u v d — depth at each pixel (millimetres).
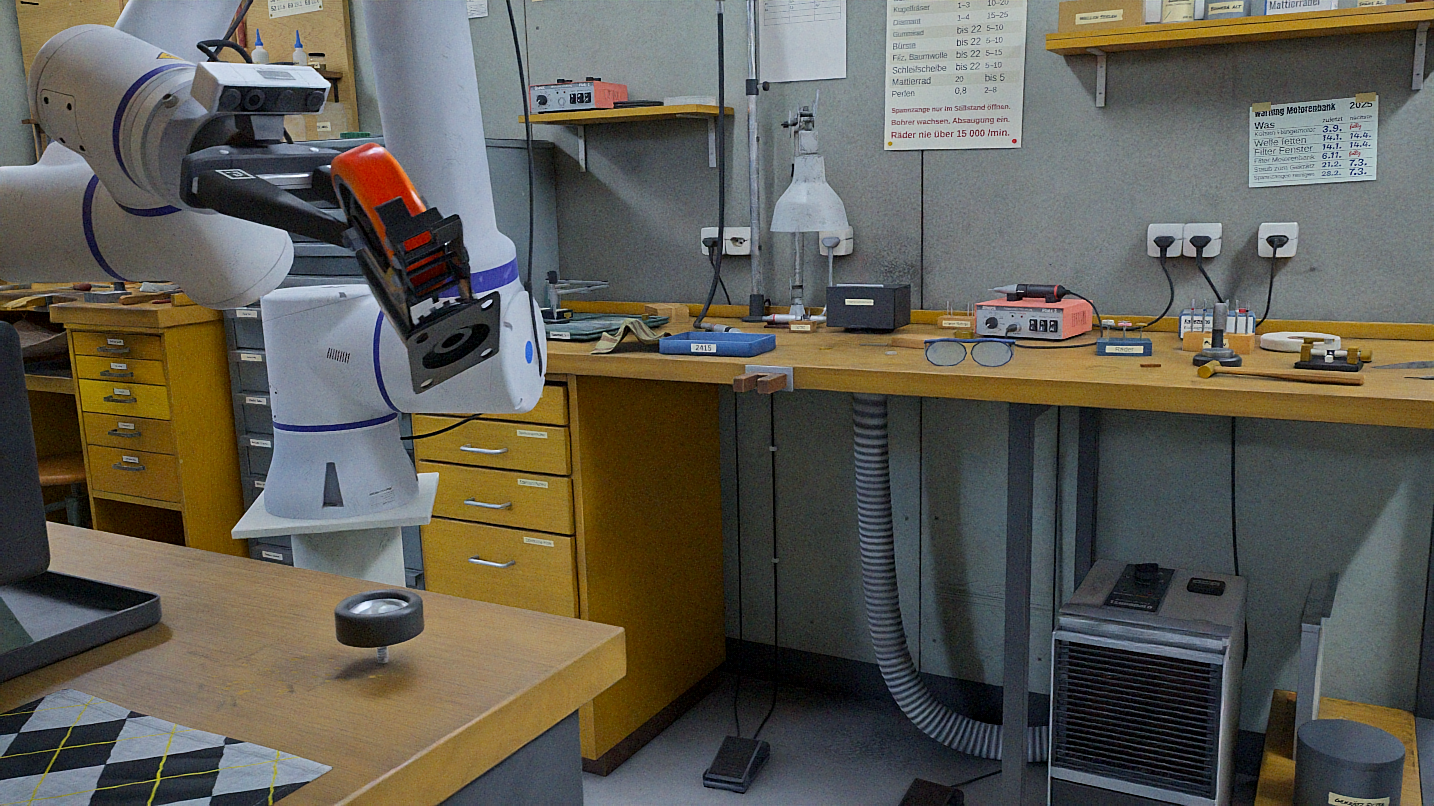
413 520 1480
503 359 1416
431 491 1602
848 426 2686
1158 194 2279
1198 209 2250
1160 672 1910
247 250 963
